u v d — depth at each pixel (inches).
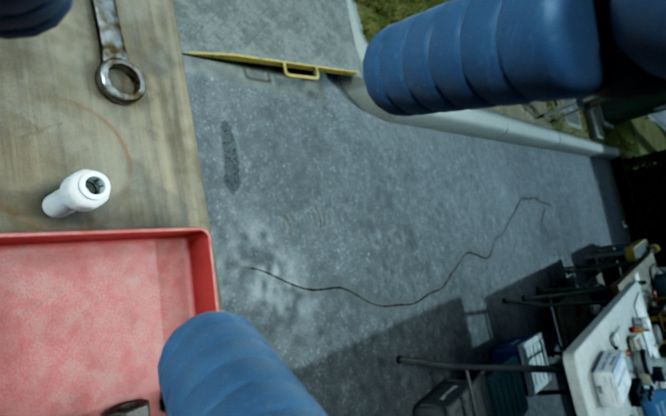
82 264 16.34
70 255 16.12
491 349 109.06
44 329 15.11
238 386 2.03
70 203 14.40
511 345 108.05
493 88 2.31
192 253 19.26
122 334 16.84
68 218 16.51
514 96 2.30
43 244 15.48
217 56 63.01
